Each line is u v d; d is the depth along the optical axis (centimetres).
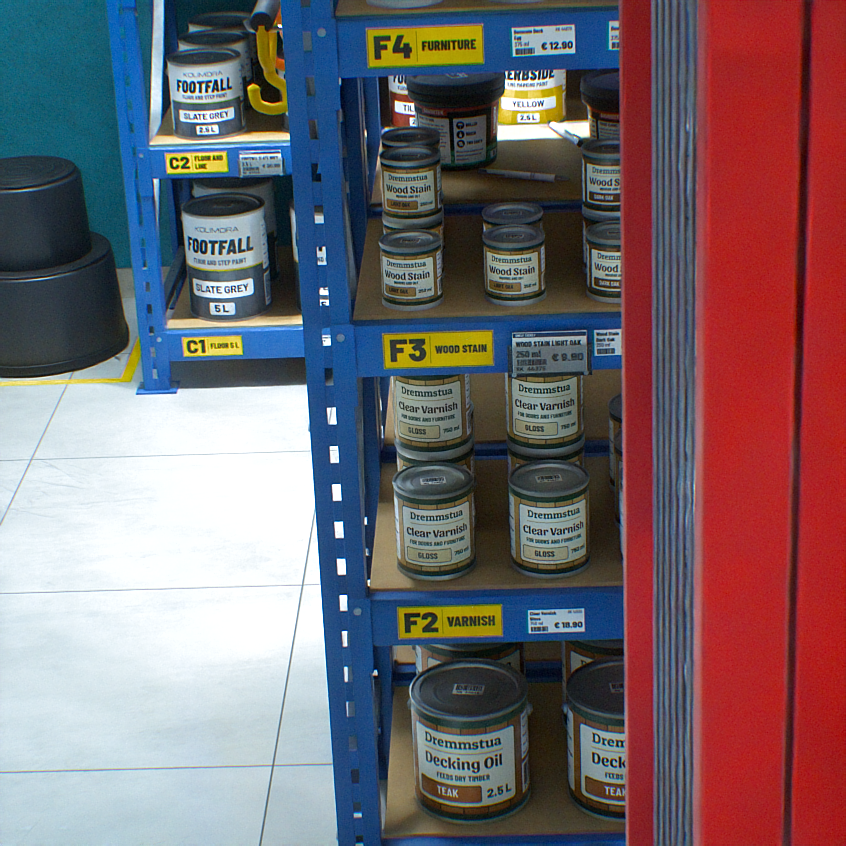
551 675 320.1
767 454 71.9
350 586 263.4
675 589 103.3
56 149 514.7
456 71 238.7
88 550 395.7
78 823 311.1
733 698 75.5
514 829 279.8
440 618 265.0
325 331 462.0
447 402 271.6
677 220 96.2
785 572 73.6
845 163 68.2
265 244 467.3
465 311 252.5
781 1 66.1
